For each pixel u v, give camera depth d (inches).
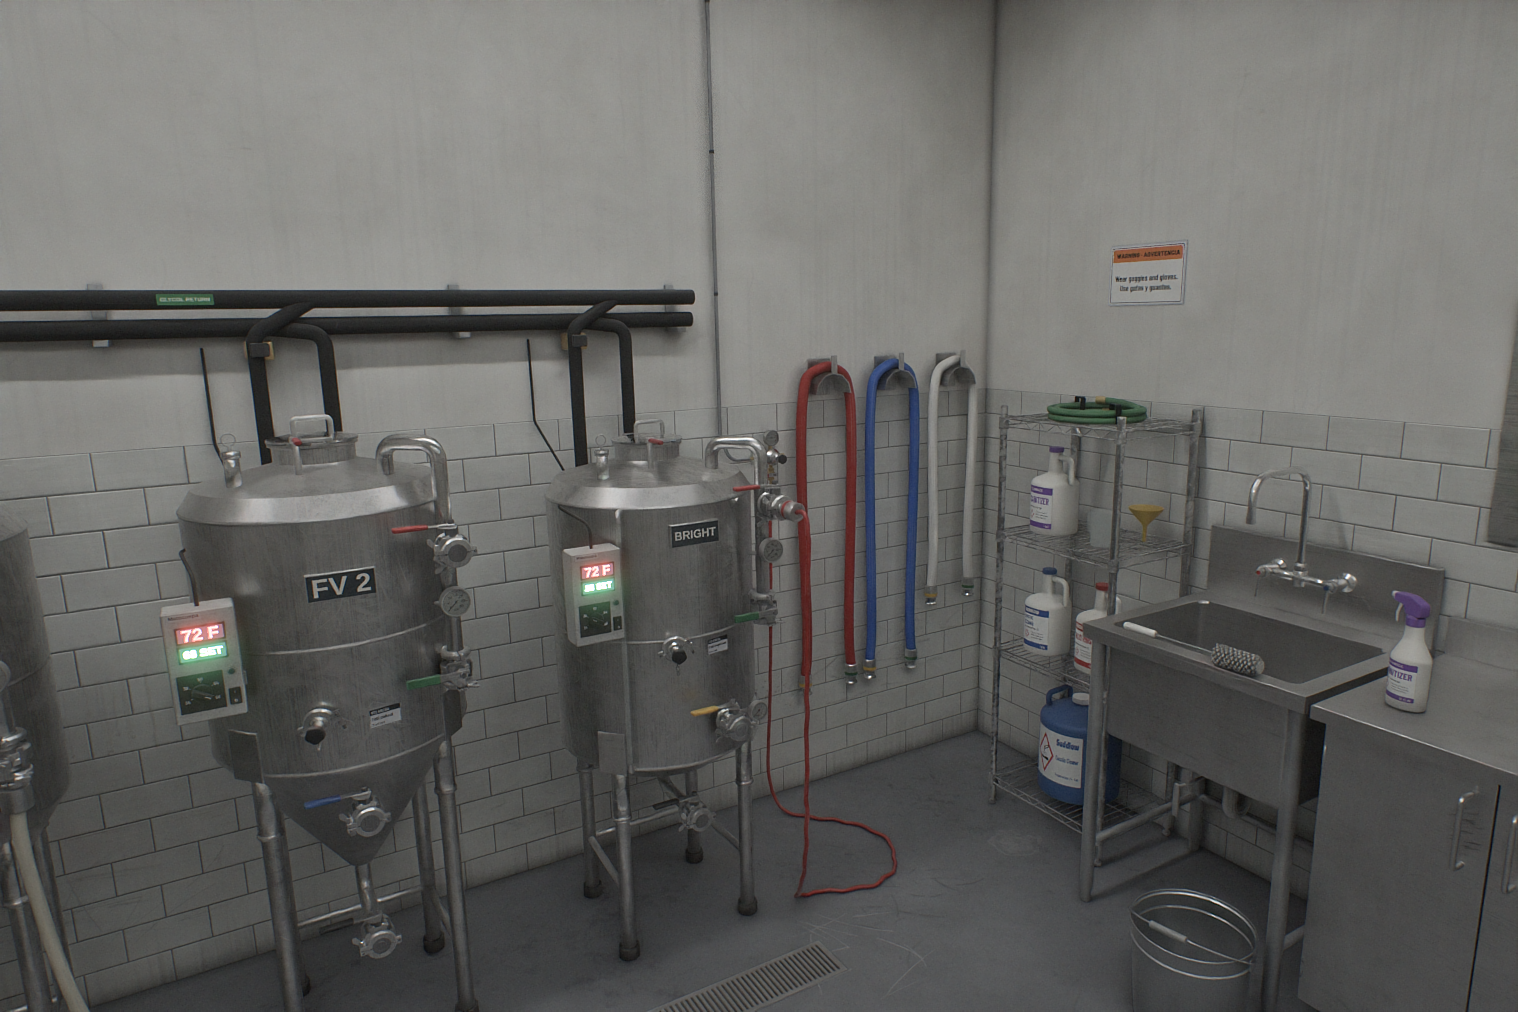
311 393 102.19
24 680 75.78
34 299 86.16
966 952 107.15
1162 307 122.77
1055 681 146.88
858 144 132.60
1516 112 88.03
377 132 101.38
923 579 152.12
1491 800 75.35
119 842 99.73
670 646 97.62
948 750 156.65
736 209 124.57
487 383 111.63
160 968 103.73
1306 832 114.26
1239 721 96.01
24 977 77.16
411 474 88.21
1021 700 153.87
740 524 102.65
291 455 84.80
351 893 113.13
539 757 122.79
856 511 142.91
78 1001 77.12
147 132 91.20
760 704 104.59
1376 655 100.36
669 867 124.71
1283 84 106.10
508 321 109.11
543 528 118.05
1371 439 102.50
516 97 108.10
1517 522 91.40
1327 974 88.99
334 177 99.98
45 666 79.03
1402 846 81.71
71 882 98.07
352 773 84.11
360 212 101.79
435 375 108.47
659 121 117.24
